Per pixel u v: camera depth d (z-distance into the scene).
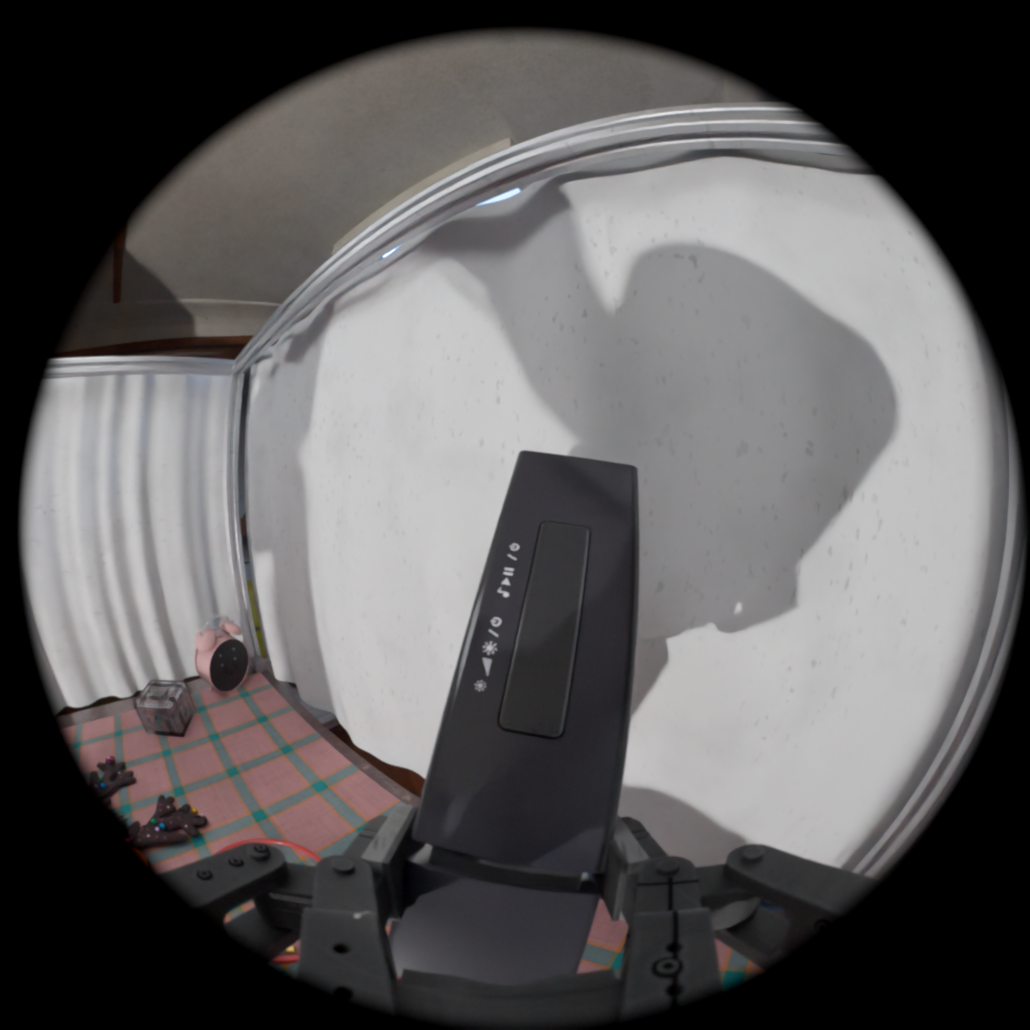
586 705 0.088
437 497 0.293
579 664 0.095
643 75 0.194
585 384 0.219
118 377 0.320
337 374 0.379
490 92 0.271
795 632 0.160
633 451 0.216
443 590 0.300
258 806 0.275
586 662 0.095
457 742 0.082
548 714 0.086
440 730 0.084
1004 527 0.068
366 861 0.050
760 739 0.171
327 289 0.338
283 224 0.547
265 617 0.582
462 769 0.077
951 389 0.088
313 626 0.507
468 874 0.061
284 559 0.506
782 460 0.160
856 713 0.145
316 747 0.427
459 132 0.379
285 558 0.505
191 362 0.444
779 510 0.164
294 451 0.478
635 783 0.243
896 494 0.129
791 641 0.161
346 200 0.537
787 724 0.163
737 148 0.118
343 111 0.251
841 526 0.147
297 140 0.285
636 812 0.244
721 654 0.195
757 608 0.176
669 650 0.221
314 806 0.310
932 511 0.114
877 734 0.134
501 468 0.283
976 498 0.085
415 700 0.371
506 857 0.062
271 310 0.950
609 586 0.110
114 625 0.356
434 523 0.297
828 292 0.127
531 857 0.062
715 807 0.188
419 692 0.360
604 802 0.071
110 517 0.354
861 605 0.146
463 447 0.284
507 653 0.097
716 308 0.171
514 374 0.268
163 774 0.237
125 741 0.243
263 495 0.555
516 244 0.247
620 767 0.077
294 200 0.473
